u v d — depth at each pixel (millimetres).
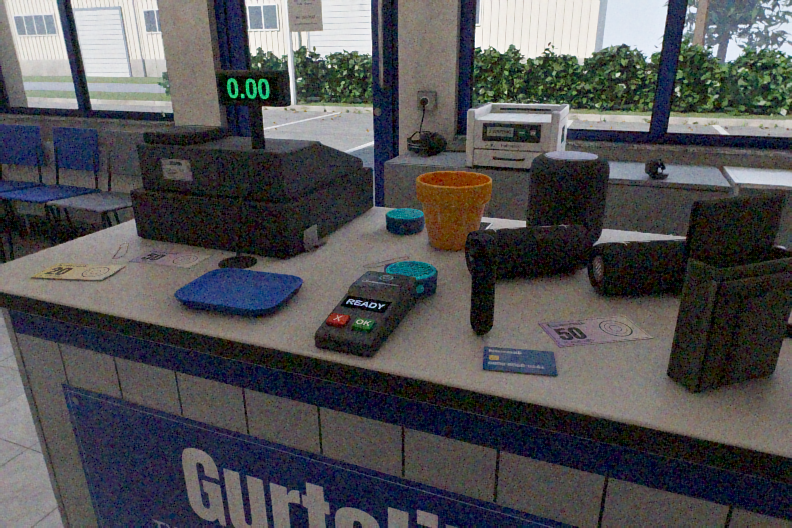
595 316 784
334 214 1148
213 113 3322
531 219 1047
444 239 1035
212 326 764
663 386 620
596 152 2601
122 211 3748
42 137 3924
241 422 856
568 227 918
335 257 1018
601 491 661
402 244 1084
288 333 744
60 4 3551
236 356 741
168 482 975
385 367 662
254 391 823
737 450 532
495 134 2308
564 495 682
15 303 885
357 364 671
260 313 779
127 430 969
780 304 595
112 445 1001
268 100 954
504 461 698
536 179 1015
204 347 758
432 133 2718
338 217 1167
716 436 539
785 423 557
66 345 957
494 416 621
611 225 2250
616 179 2185
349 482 809
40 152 3744
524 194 2339
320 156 1094
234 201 1010
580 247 901
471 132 2345
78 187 3648
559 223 1003
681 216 2142
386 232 1157
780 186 2057
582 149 2620
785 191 2332
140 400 932
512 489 708
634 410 579
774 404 587
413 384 648
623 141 2598
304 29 3023
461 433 707
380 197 3163
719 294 564
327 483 827
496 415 620
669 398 599
